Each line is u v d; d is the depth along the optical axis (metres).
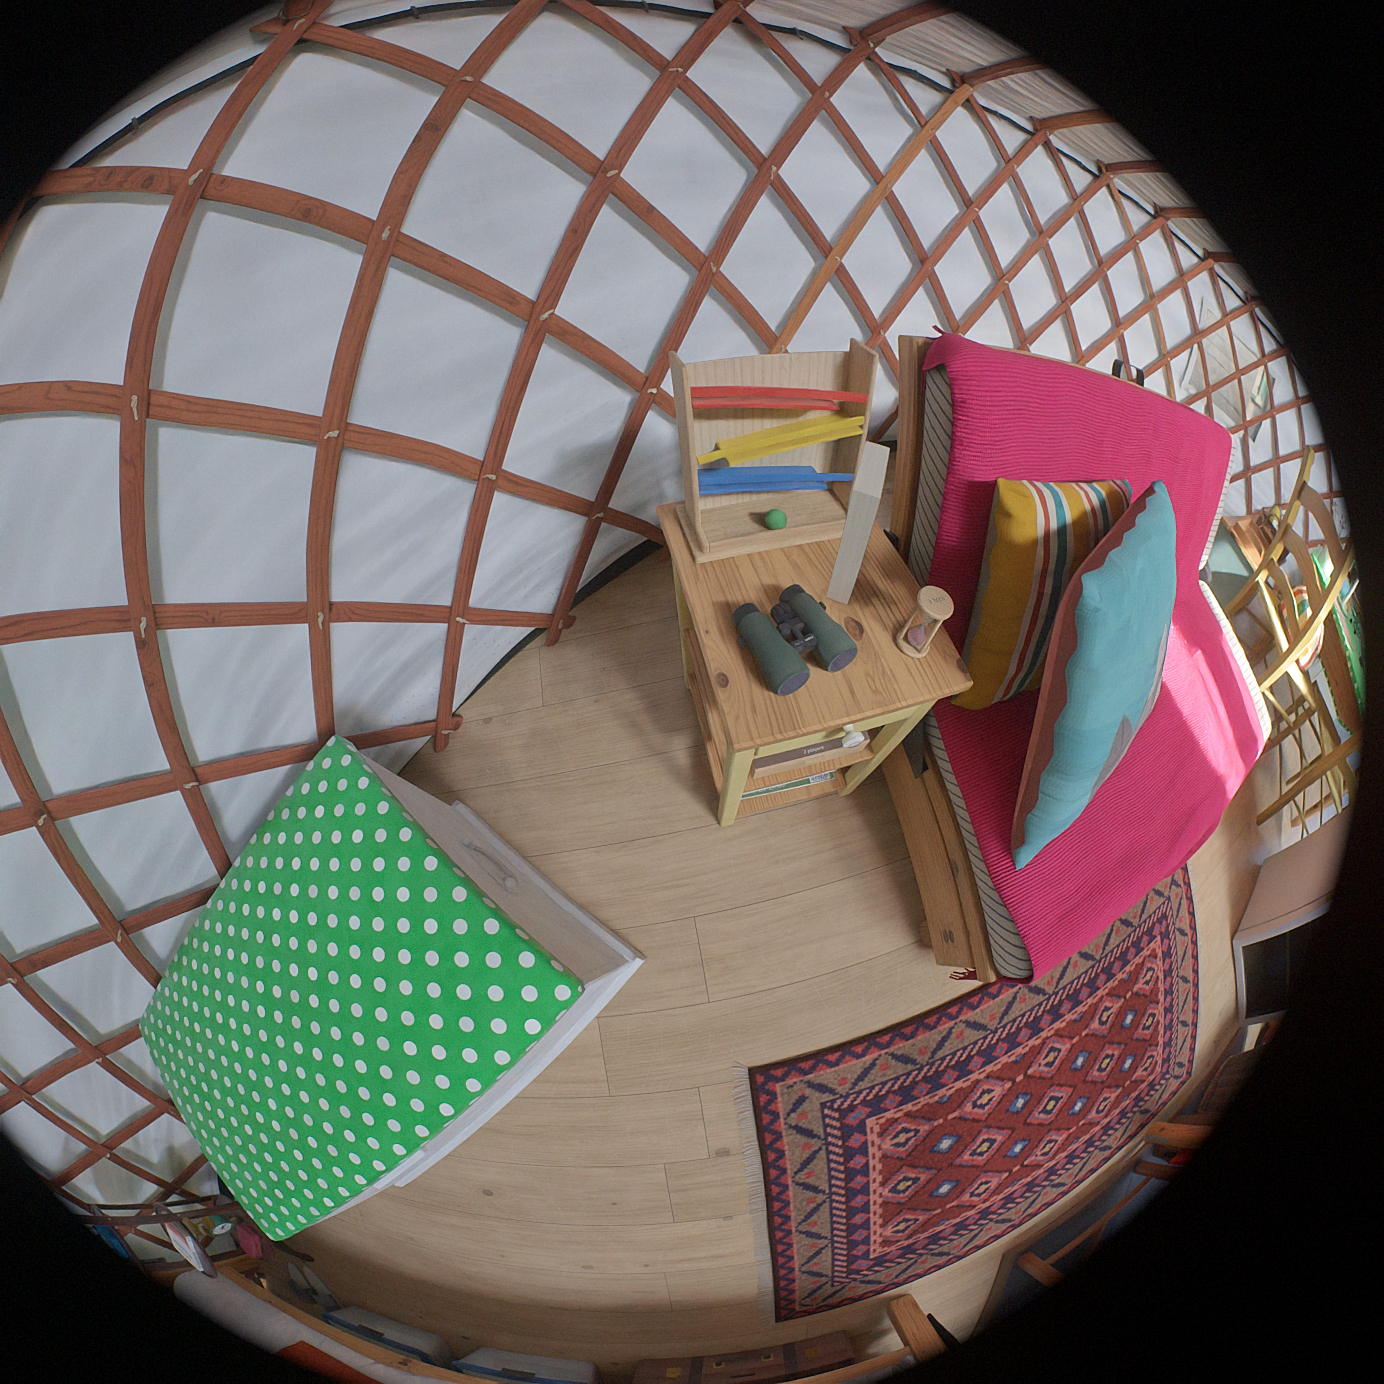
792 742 0.559
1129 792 0.432
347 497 0.692
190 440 0.427
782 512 0.592
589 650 1.250
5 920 0.212
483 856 0.765
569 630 1.297
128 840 0.525
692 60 0.265
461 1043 0.394
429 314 0.572
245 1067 0.373
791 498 0.644
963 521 0.483
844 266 0.778
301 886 0.518
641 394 0.892
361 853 0.531
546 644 1.260
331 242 0.382
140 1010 0.489
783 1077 0.642
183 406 0.369
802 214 0.639
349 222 0.356
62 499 0.287
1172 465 0.345
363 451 0.665
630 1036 0.757
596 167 0.460
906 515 0.613
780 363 0.460
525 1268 0.417
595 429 0.950
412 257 0.457
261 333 0.412
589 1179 0.579
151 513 0.430
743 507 0.650
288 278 0.382
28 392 0.147
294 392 0.512
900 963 0.712
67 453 0.264
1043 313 0.811
